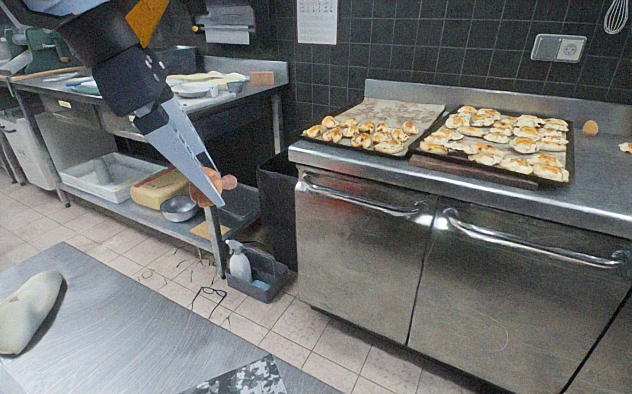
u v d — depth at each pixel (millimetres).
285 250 1661
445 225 904
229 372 329
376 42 1421
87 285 436
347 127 1158
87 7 202
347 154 970
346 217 1050
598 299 779
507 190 774
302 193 1096
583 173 856
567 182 750
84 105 1519
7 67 1907
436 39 1305
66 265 470
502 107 1274
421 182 859
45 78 1764
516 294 880
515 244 787
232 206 1930
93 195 2048
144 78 221
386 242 1016
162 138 244
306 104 1729
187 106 1193
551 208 734
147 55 246
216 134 1467
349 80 1556
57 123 2243
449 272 952
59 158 2311
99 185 2141
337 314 1292
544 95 1203
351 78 1547
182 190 1938
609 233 698
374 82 1475
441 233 909
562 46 1101
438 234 915
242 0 1635
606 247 747
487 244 857
